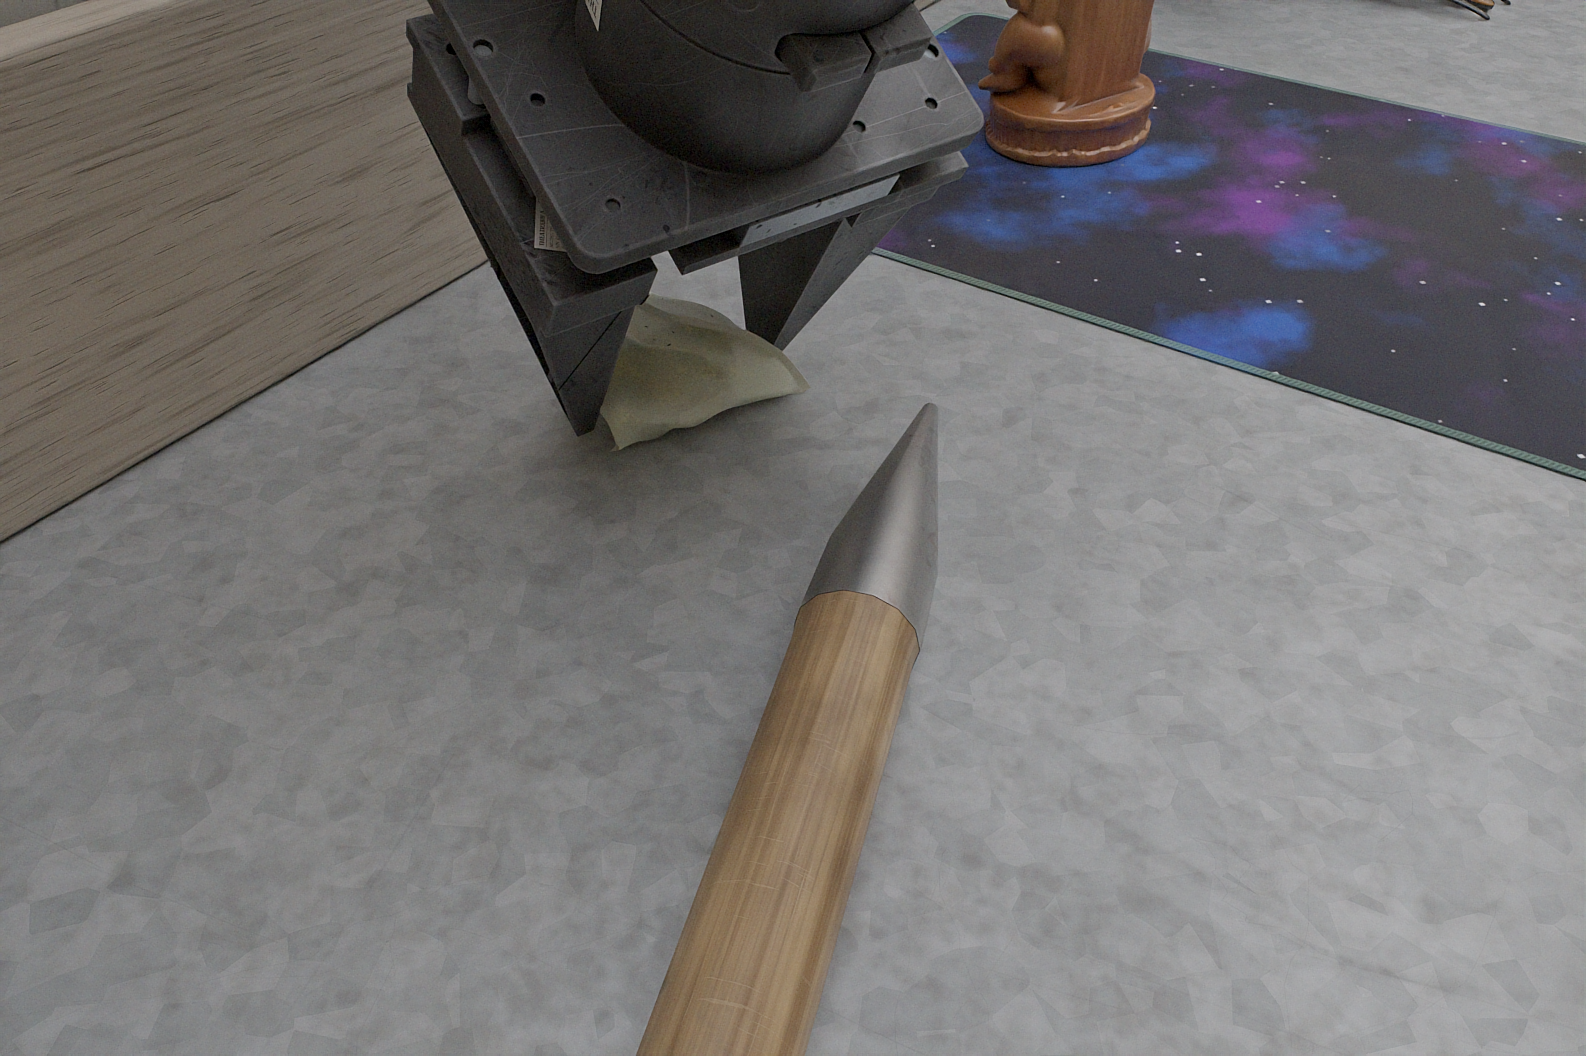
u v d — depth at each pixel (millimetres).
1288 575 313
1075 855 251
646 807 260
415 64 273
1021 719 278
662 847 252
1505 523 328
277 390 372
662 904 242
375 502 333
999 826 256
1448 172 483
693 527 326
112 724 276
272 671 288
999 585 310
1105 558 318
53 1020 224
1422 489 339
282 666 289
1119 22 469
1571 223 452
